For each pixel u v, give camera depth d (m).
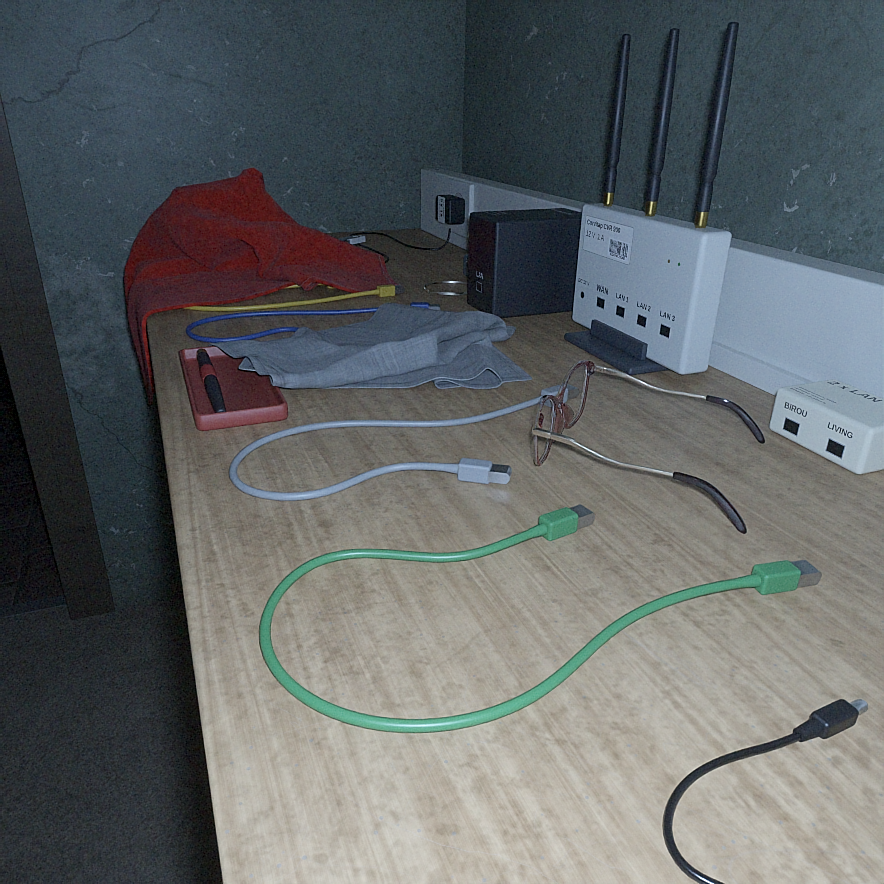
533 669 0.328
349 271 1.018
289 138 1.283
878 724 0.301
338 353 0.702
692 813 0.263
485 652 0.337
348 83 1.282
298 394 0.623
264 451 0.523
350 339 0.760
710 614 0.364
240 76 1.216
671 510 0.456
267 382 0.635
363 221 1.390
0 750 1.202
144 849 1.048
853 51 0.637
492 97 1.261
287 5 1.199
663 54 0.856
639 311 0.693
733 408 0.544
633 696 0.314
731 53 0.563
